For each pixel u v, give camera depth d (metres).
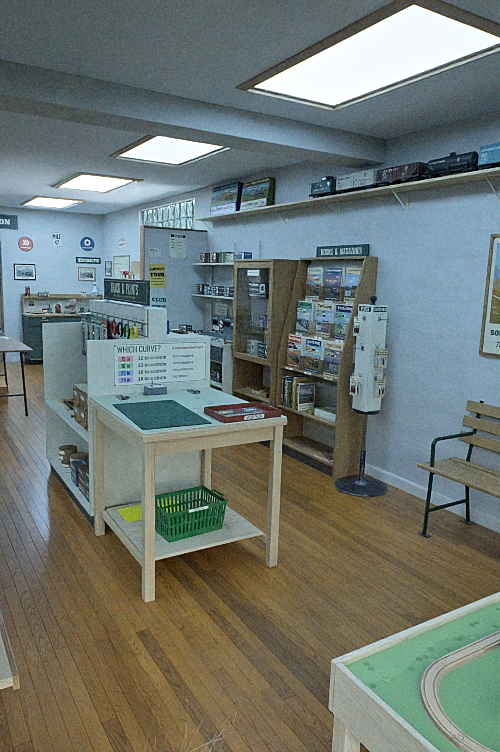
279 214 5.551
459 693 1.556
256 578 3.006
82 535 3.438
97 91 3.173
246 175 5.974
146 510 2.673
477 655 1.713
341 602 2.806
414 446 4.237
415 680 1.601
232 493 4.182
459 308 3.818
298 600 2.812
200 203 6.981
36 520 3.626
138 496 3.614
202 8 2.291
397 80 3.028
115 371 3.402
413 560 3.254
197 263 6.627
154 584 2.760
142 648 2.414
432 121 3.782
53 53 2.810
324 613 2.709
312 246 5.137
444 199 3.868
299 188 5.250
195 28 2.478
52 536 3.416
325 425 5.092
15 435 5.490
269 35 2.526
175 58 2.826
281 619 2.650
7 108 3.182
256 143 3.824
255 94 3.340
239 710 2.084
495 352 3.598
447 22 2.341
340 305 4.586
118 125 3.472
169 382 3.596
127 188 7.126
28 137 4.583
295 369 4.940
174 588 2.885
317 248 5.022
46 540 3.360
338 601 2.814
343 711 1.610
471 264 3.716
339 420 4.485
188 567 3.098
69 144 4.787
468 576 3.094
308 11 2.289
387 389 4.440
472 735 1.412
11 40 2.667
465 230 3.740
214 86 3.222
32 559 3.133
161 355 3.538
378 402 4.235
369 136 4.201
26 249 9.797
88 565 3.087
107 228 10.152
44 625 2.550
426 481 4.158
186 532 3.042
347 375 4.453
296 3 2.226
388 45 2.585
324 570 3.111
